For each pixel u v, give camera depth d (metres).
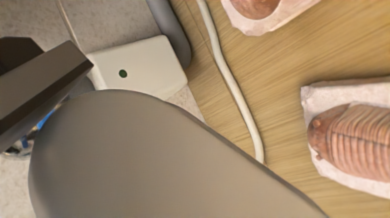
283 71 0.287
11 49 0.063
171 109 0.083
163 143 0.075
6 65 0.060
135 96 0.082
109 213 0.060
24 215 0.286
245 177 0.075
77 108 0.074
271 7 0.251
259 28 0.269
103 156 0.068
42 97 0.055
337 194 0.281
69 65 0.064
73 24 0.360
